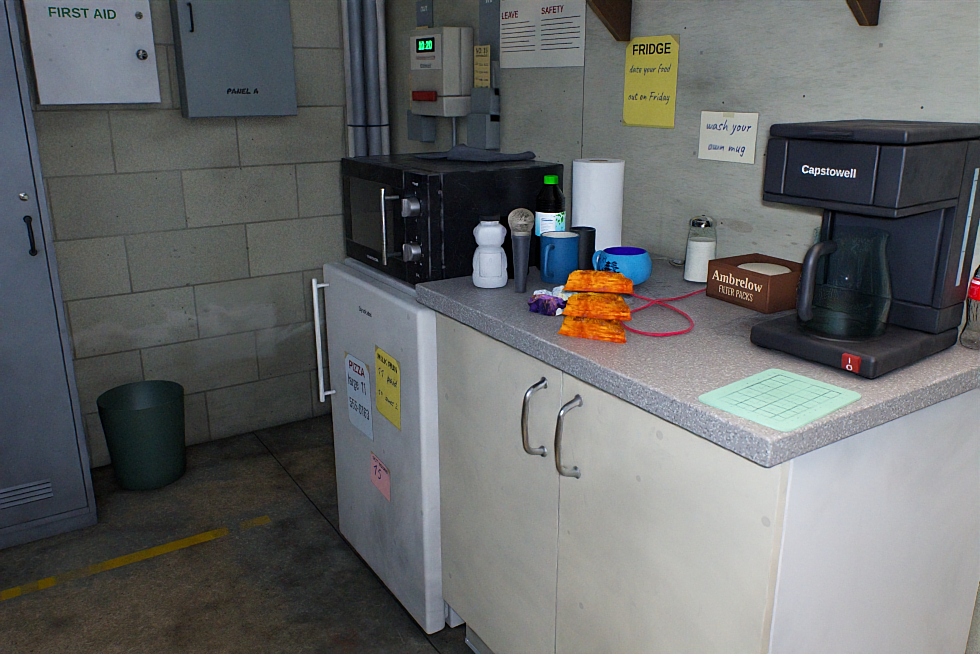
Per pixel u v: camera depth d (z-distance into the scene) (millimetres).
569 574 1376
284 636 1944
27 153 2101
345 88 2960
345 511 2241
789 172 1119
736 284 1445
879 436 1058
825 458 998
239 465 2813
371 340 1887
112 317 2711
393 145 2985
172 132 2673
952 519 1241
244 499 2584
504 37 2276
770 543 984
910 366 1139
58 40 2324
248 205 2870
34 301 2193
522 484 1461
